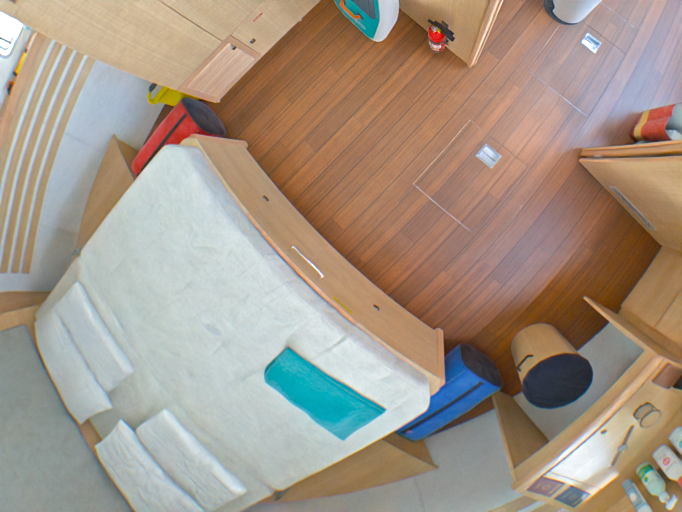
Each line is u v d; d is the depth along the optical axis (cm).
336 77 174.7
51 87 98.2
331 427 46.9
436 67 177.3
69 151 106.2
